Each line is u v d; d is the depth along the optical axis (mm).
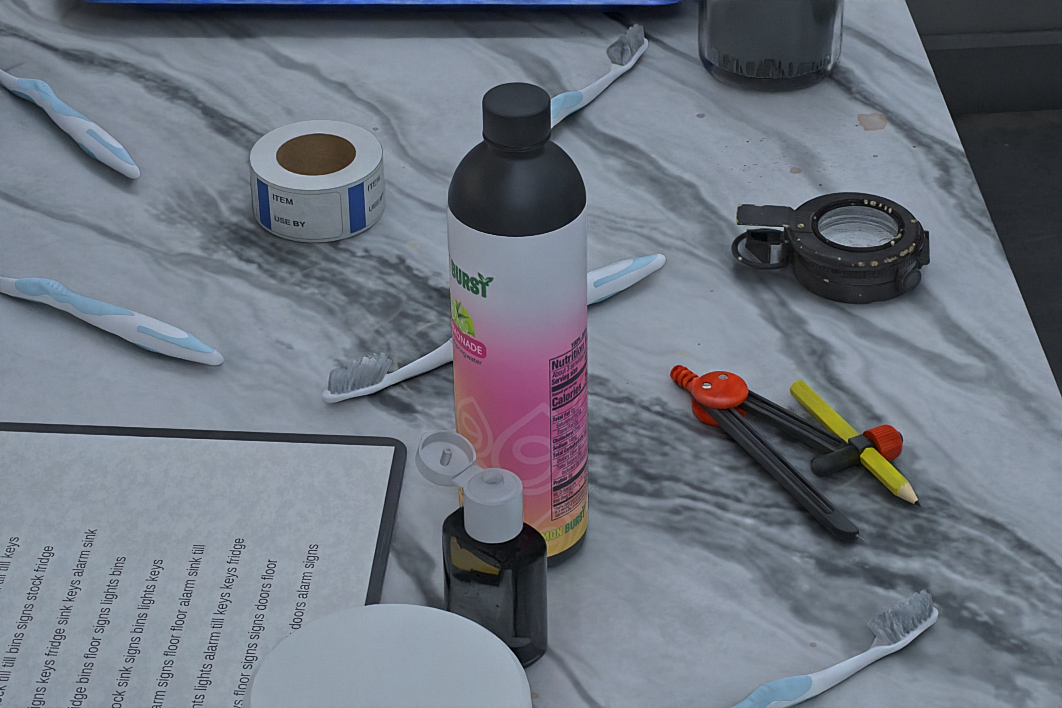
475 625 912
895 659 1070
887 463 1153
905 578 1109
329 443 1180
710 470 1168
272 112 1411
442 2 1464
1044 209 2993
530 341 1042
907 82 1429
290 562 1114
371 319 1260
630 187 1349
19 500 1149
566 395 1066
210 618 1087
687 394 1211
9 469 1166
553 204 1014
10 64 1454
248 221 1328
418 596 1104
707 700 1053
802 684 1043
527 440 1070
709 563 1118
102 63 1454
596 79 1435
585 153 1376
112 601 1096
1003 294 1272
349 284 1284
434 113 1409
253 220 1329
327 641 907
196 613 1090
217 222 1328
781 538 1131
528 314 1035
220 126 1400
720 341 1244
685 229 1319
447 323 1257
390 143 1385
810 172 1359
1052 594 1101
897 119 1399
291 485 1155
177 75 1443
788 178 1355
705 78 1435
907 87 1425
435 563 1120
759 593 1103
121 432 1188
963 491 1154
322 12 1496
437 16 1491
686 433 1189
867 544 1127
